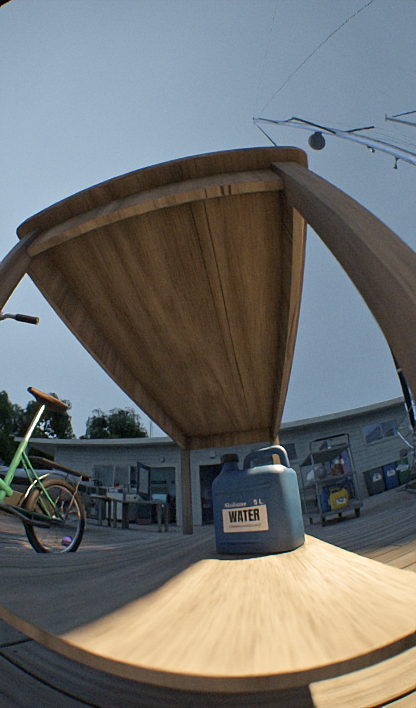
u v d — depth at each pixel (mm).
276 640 87
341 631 76
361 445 7223
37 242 354
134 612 138
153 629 109
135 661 61
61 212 375
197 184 334
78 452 8775
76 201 365
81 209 381
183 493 1237
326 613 110
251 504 505
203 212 423
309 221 261
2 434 27247
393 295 137
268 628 107
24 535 1218
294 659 60
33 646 135
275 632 99
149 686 124
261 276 557
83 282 526
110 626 102
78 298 563
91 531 2692
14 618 66
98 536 2277
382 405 7283
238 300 616
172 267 524
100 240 446
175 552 520
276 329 712
